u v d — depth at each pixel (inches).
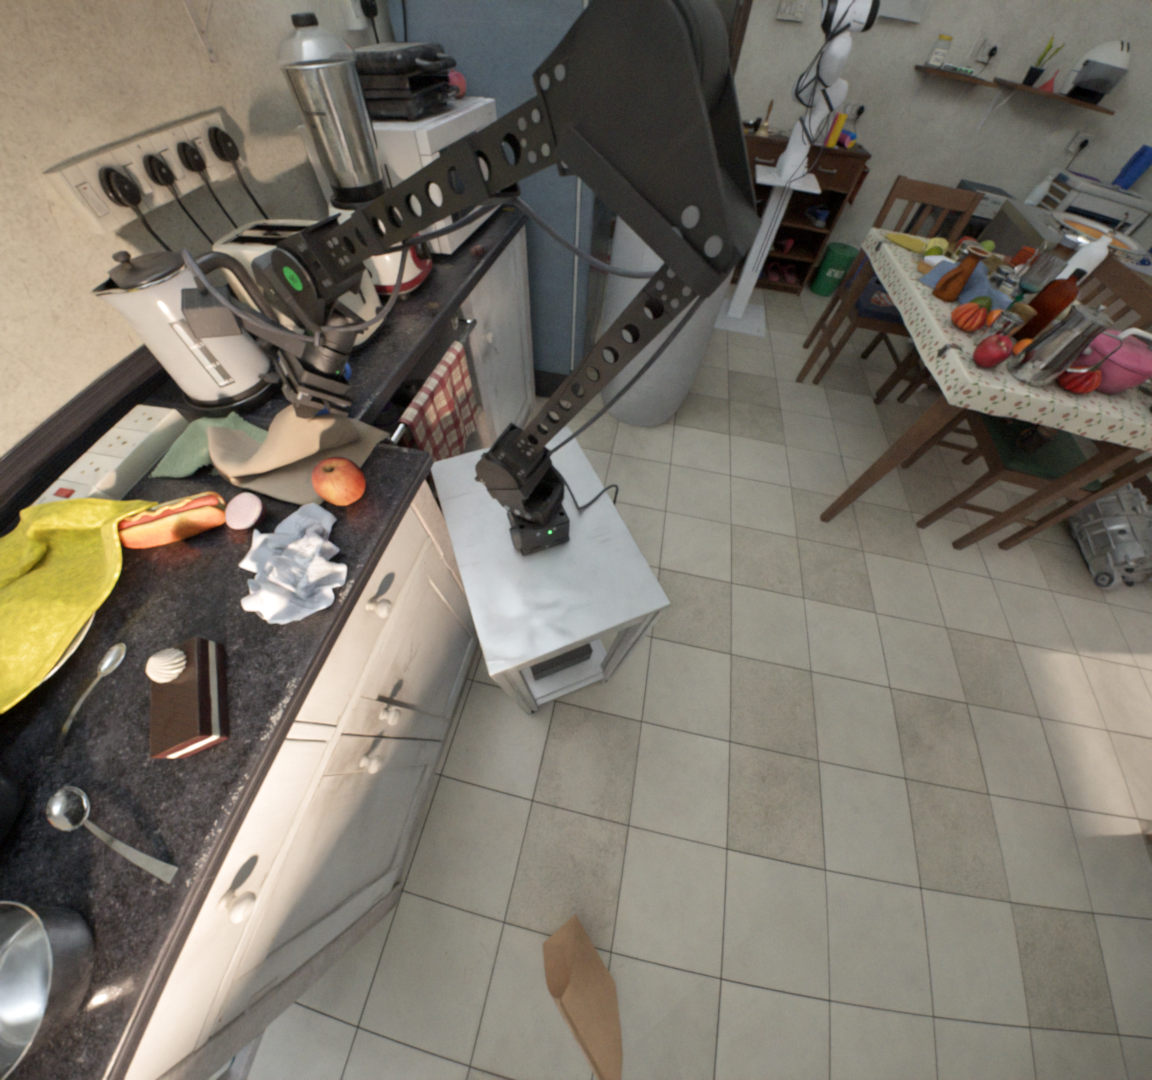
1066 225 57.71
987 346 36.29
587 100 6.62
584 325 62.23
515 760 43.86
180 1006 13.20
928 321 43.67
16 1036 9.62
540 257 54.41
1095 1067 28.70
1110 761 43.75
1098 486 46.43
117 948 11.22
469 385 37.22
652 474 67.70
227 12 23.71
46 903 11.63
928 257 48.97
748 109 83.34
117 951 11.17
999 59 65.13
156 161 21.50
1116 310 57.56
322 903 23.45
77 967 10.20
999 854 38.96
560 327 63.35
